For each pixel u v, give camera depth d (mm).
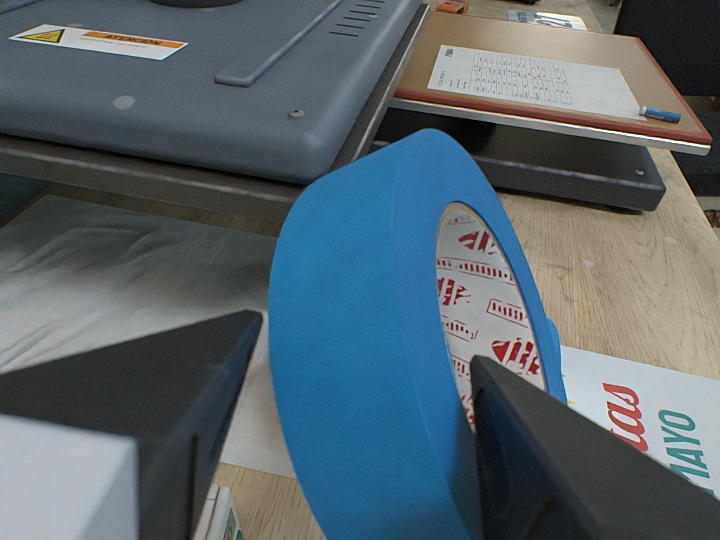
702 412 409
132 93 284
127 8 414
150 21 390
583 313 492
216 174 293
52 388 56
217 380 68
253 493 338
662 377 435
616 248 578
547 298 505
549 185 622
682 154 1499
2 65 305
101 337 430
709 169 1471
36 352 413
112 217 560
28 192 579
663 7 1578
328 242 97
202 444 63
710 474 367
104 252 513
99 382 59
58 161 297
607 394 417
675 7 1581
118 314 451
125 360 67
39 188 594
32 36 346
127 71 309
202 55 338
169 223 558
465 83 601
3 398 52
